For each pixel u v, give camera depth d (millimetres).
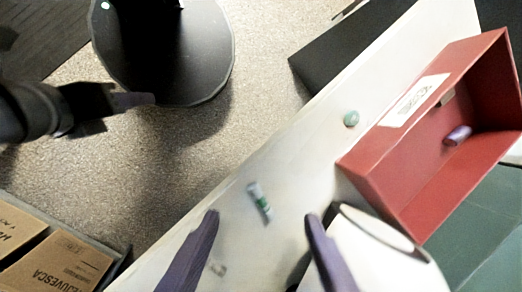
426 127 249
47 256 775
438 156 270
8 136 154
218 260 212
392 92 225
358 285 96
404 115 196
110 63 689
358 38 623
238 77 1061
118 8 590
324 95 204
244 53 1040
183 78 766
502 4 334
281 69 1118
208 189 1167
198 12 727
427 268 143
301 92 1187
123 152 990
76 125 223
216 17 747
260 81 1100
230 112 1094
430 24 217
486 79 227
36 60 810
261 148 211
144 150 1016
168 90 761
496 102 238
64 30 812
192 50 751
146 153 1022
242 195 202
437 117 250
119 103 264
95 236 1049
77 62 854
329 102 204
